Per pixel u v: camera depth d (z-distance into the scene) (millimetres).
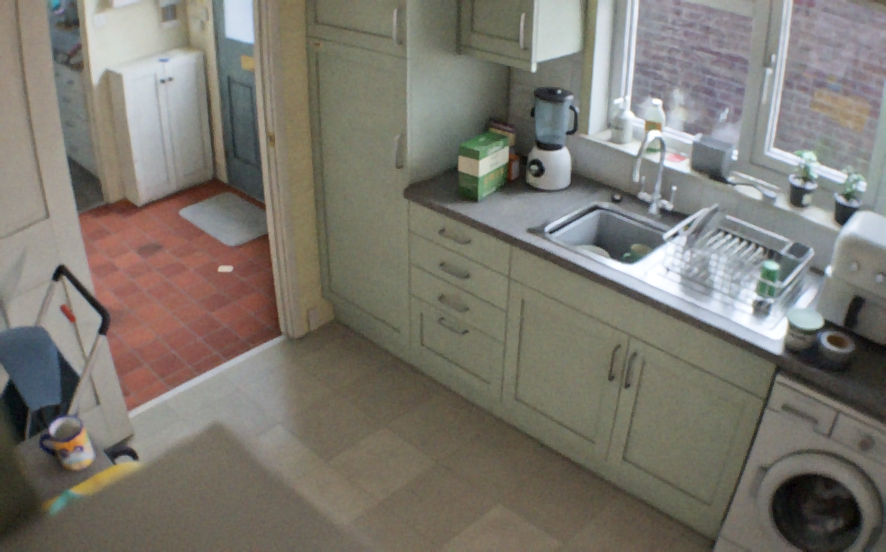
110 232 4540
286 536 409
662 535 2581
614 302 2413
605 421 2631
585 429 2729
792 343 2015
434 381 3361
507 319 2795
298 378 3357
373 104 2886
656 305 2265
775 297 2275
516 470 2891
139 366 3381
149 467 449
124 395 3193
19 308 2368
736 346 2136
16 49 2047
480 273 2806
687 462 2436
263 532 411
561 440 2928
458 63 2854
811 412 1986
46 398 1885
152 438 2967
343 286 3496
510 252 2660
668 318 2282
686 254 2498
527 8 2528
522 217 2704
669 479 2521
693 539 2555
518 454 2969
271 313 3795
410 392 3294
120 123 4610
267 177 3211
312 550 402
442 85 2837
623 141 2873
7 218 2227
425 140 2883
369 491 2783
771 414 2096
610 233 2820
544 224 2655
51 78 2188
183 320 3721
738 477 2290
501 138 2813
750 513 2272
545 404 2832
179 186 4985
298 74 3061
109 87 4566
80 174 5365
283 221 3284
